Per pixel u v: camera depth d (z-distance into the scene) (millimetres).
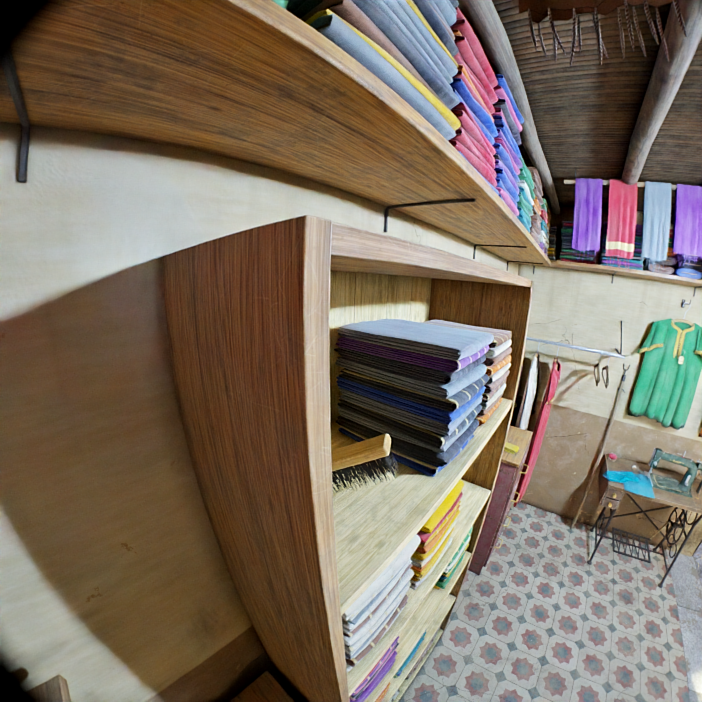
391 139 324
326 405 178
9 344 193
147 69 146
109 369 297
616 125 721
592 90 591
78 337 259
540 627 1264
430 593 863
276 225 153
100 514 293
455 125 376
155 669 346
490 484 940
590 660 1005
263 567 307
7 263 178
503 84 554
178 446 394
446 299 923
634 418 1745
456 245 1080
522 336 798
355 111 257
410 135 309
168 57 140
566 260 1669
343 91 220
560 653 1085
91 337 273
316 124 284
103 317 281
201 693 433
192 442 372
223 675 490
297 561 230
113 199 257
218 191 368
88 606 264
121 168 253
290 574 253
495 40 448
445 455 491
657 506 1667
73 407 262
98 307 274
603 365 1845
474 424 609
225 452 278
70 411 259
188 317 277
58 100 140
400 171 440
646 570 1488
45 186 190
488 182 530
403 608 531
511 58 510
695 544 1466
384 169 434
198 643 433
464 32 367
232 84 192
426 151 353
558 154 1061
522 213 861
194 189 339
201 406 300
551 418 2150
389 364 524
